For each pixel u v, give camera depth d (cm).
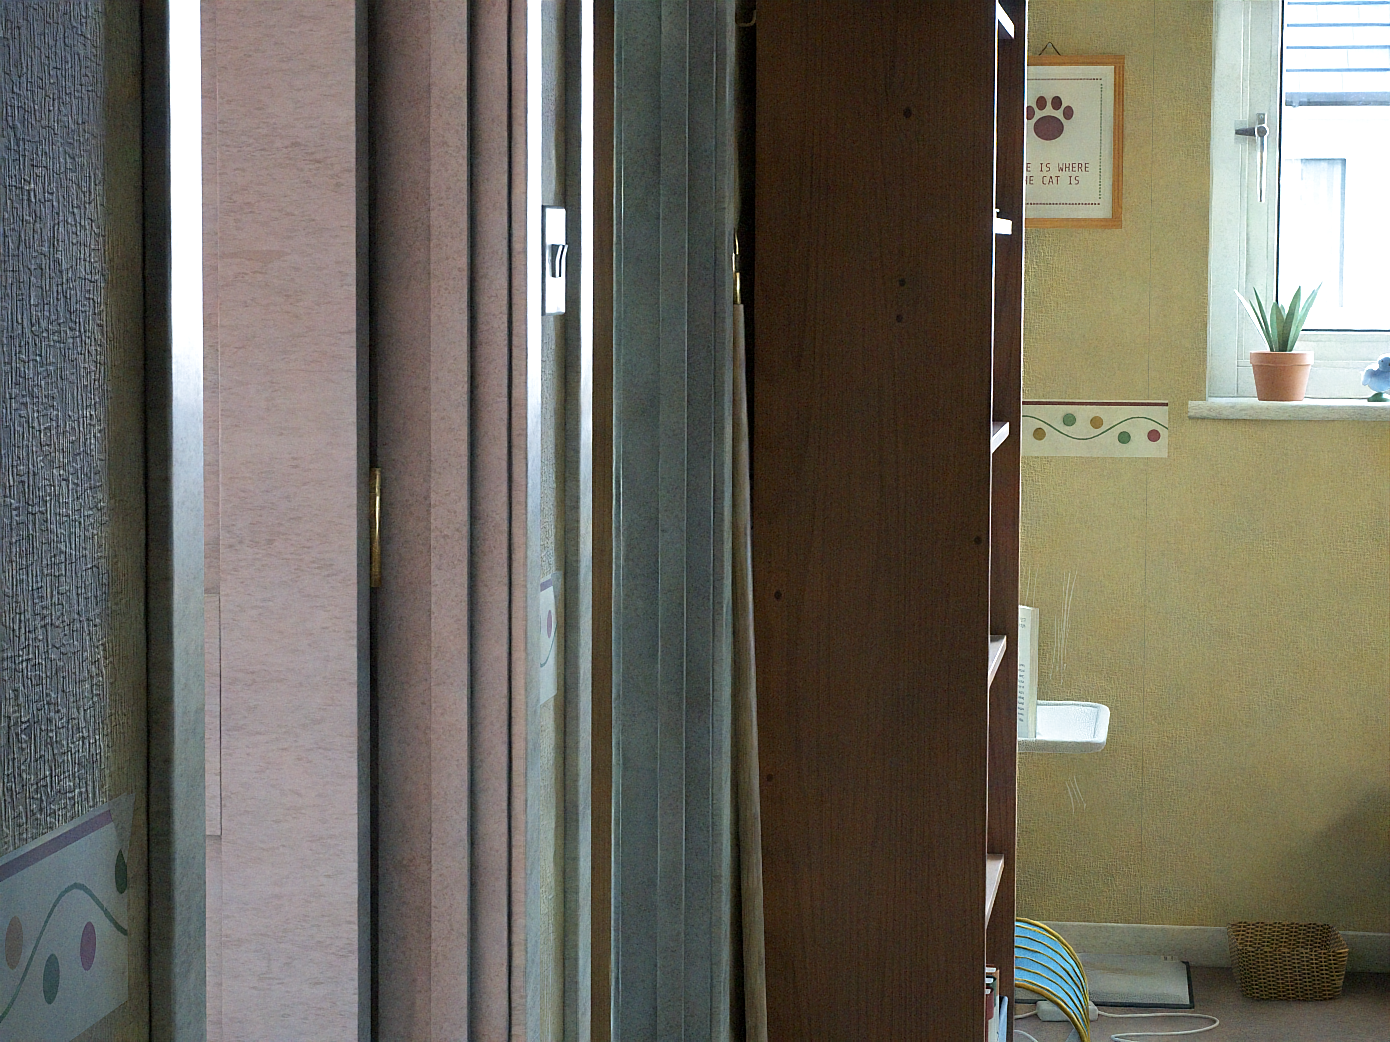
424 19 251.1
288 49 248.1
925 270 381.1
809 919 388.8
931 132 379.9
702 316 364.9
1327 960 570.1
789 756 387.6
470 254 252.0
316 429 250.1
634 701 369.2
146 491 163.6
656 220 364.8
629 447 367.1
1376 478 589.7
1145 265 592.3
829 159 381.7
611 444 386.7
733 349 371.1
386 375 253.6
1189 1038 544.4
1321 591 592.5
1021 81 453.4
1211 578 594.9
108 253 157.5
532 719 257.0
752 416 400.5
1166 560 595.8
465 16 249.5
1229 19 601.7
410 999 257.1
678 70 362.0
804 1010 389.7
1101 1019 557.4
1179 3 588.0
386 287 253.1
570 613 277.4
